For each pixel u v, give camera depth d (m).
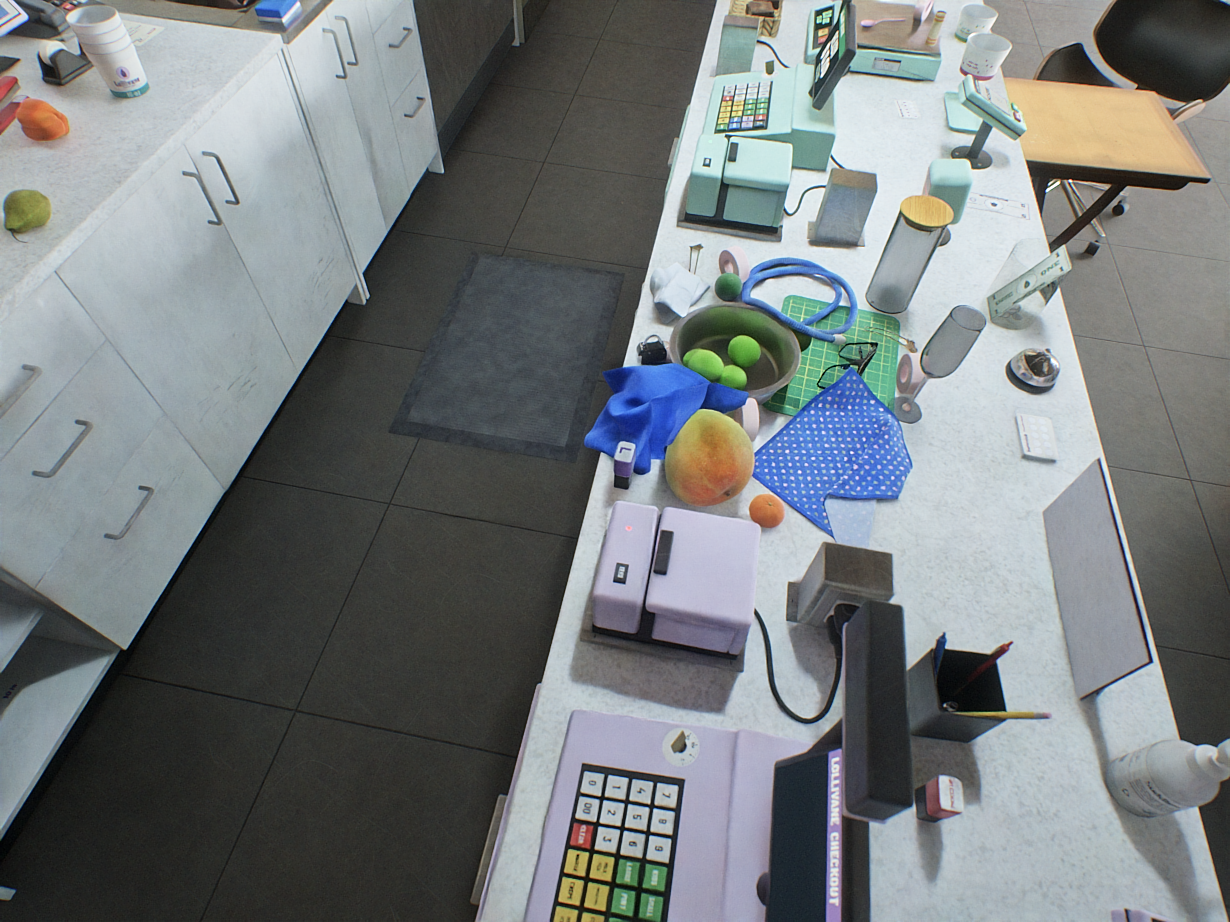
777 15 2.045
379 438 2.178
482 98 3.377
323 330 2.276
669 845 0.729
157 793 1.580
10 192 1.286
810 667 0.924
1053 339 1.306
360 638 1.806
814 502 1.071
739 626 0.829
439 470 2.118
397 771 1.626
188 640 1.785
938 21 1.769
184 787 1.589
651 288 1.325
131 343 1.514
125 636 1.646
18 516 1.321
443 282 2.606
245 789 1.592
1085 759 0.870
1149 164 1.940
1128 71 2.770
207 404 1.787
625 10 3.999
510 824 0.802
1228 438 2.318
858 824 0.591
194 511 1.809
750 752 0.768
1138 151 1.977
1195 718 1.773
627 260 2.722
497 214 2.857
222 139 1.677
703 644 0.893
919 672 0.861
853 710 0.571
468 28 3.026
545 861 0.746
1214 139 3.431
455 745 1.664
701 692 0.899
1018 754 0.870
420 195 2.910
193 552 1.925
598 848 0.739
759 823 0.728
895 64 1.831
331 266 2.256
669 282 1.302
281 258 1.988
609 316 2.528
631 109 3.374
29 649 1.638
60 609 1.468
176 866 1.500
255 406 1.987
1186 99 2.650
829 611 0.903
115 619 1.606
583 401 2.287
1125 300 2.703
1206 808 1.650
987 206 1.542
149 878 1.485
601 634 0.926
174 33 1.780
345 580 1.898
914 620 0.968
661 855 0.724
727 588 0.847
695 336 1.241
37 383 1.312
